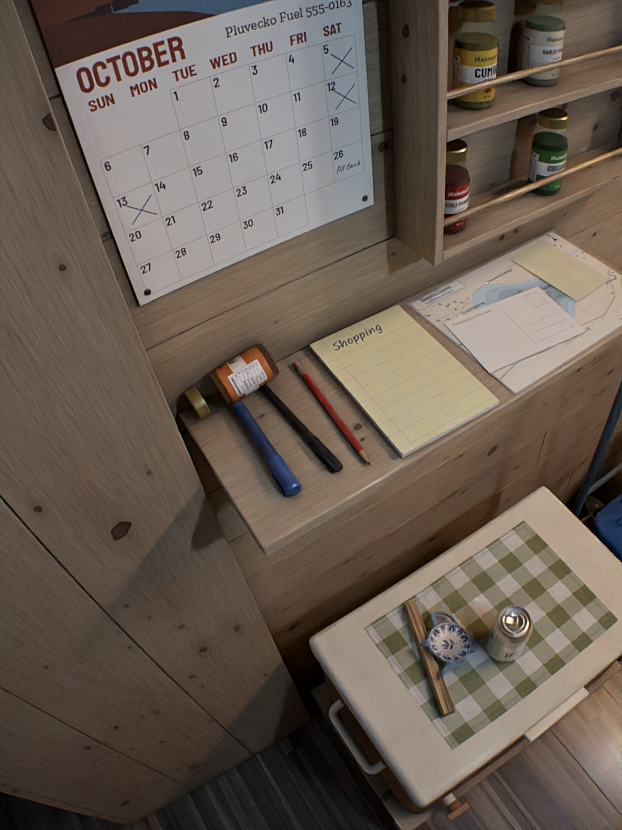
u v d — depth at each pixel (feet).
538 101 1.960
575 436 4.895
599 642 3.314
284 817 4.519
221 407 2.345
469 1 1.735
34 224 1.285
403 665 3.383
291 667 4.811
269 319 2.313
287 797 4.622
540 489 4.026
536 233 2.849
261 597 3.727
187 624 2.789
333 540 3.737
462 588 3.642
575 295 2.541
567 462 5.197
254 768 4.798
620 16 2.193
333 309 2.460
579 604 3.477
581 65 2.176
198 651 3.030
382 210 2.254
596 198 2.929
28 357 1.492
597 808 4.261
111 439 1.824
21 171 1.193
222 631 3.020
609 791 4.329
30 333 1.453
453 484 4.152
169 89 1.539
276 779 4.724
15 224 1.260
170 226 1.823
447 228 2.245
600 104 2.485
